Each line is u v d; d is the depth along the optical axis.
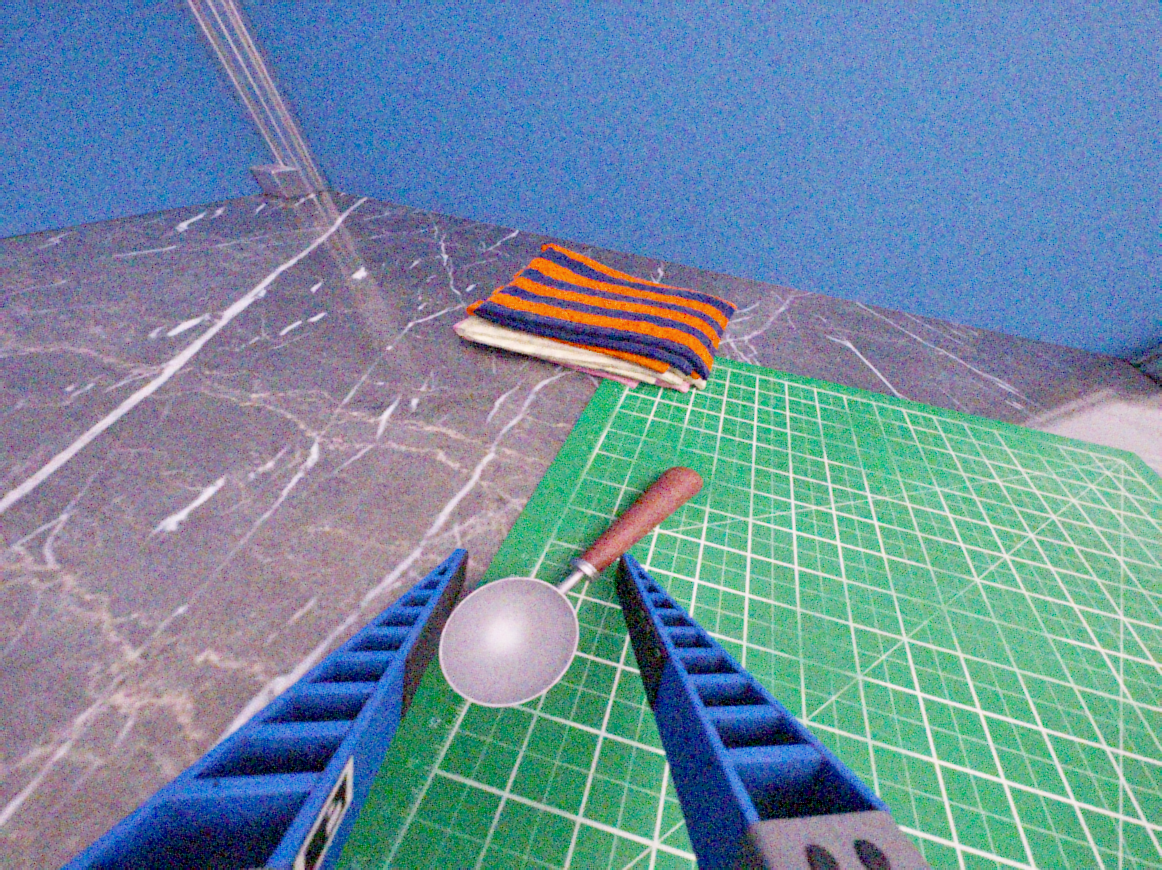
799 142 0.343
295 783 0.057
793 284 0.463
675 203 0.416
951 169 0.332
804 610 0.165
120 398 0.206
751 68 0.309
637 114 0.356
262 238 0.377
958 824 0.120
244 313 0.279
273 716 0.069
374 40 0.358
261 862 0.058
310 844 0.052
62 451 0.178
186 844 0.055
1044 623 0.176
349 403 0.225
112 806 0.103
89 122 0.327
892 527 0.206
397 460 0.199
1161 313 0.387
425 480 0.192
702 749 0.073
